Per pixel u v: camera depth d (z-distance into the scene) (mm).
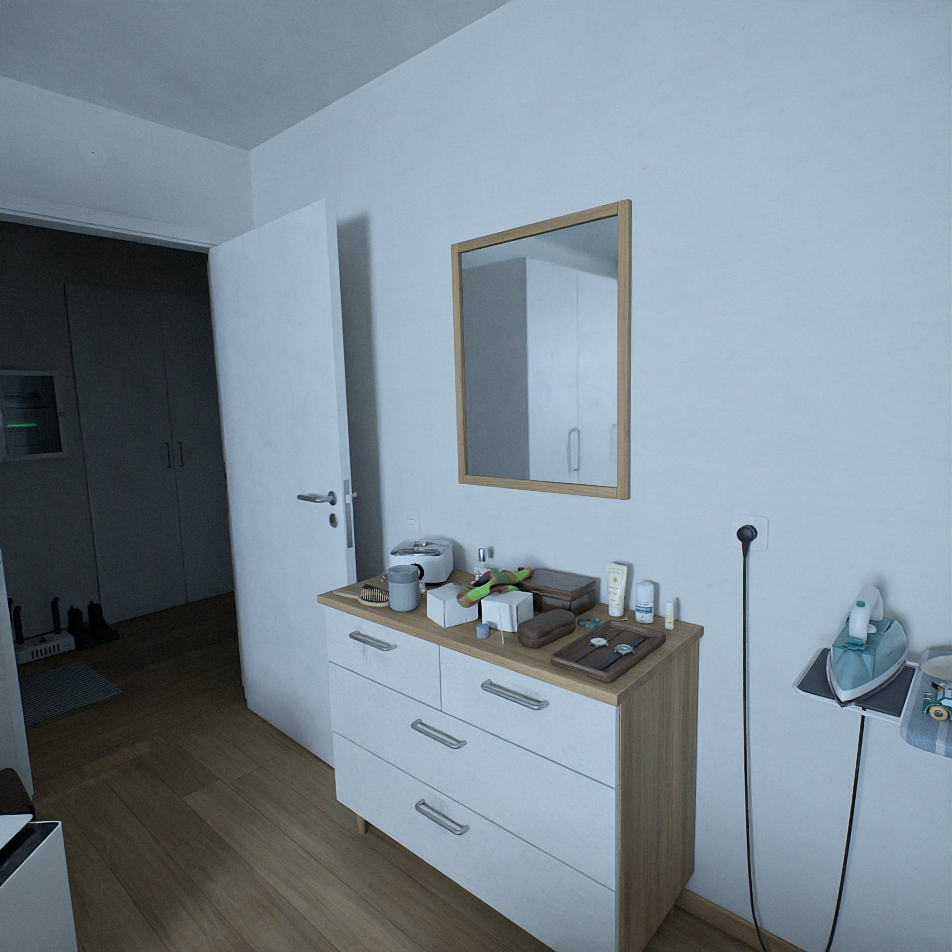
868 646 1026
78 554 3703
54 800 2141
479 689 1430
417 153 1940
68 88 2031
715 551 1455
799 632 1352
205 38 1776
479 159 1781
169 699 2853
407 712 1621
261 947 1539
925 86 1099
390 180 2036
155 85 2028
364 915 1626
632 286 1514
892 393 1186
